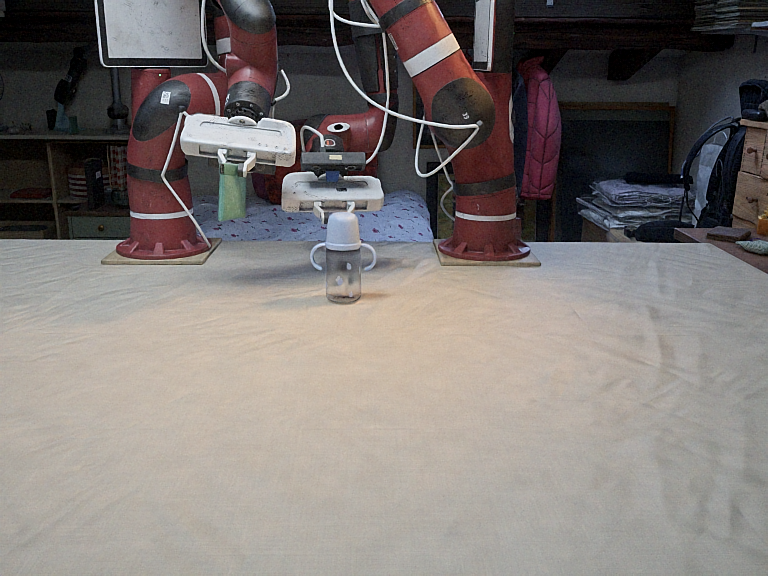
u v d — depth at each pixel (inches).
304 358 43.48
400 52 54.50
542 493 30.09
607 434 34.94
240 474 31.24
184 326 48.49
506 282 58.94
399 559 26.01
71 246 68.78
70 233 147.99
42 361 42.66
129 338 46.31
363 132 62.03
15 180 179.69
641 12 143.29
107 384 39.74
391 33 54.02
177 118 59.66
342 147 58.95
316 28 147.96
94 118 176.56
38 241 70.52
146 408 37.05
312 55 173.79
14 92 174.35
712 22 136.25
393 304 53.31
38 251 66.88
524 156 156.83
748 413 37.19
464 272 61.62
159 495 29.68
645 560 26.10
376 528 27.73
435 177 181.04
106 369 41.65
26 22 146.31
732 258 66.97
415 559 26.02
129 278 58.95
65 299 53.66
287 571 25.34
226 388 39.40
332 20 56.01
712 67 160.71
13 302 52.88
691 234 83.73
